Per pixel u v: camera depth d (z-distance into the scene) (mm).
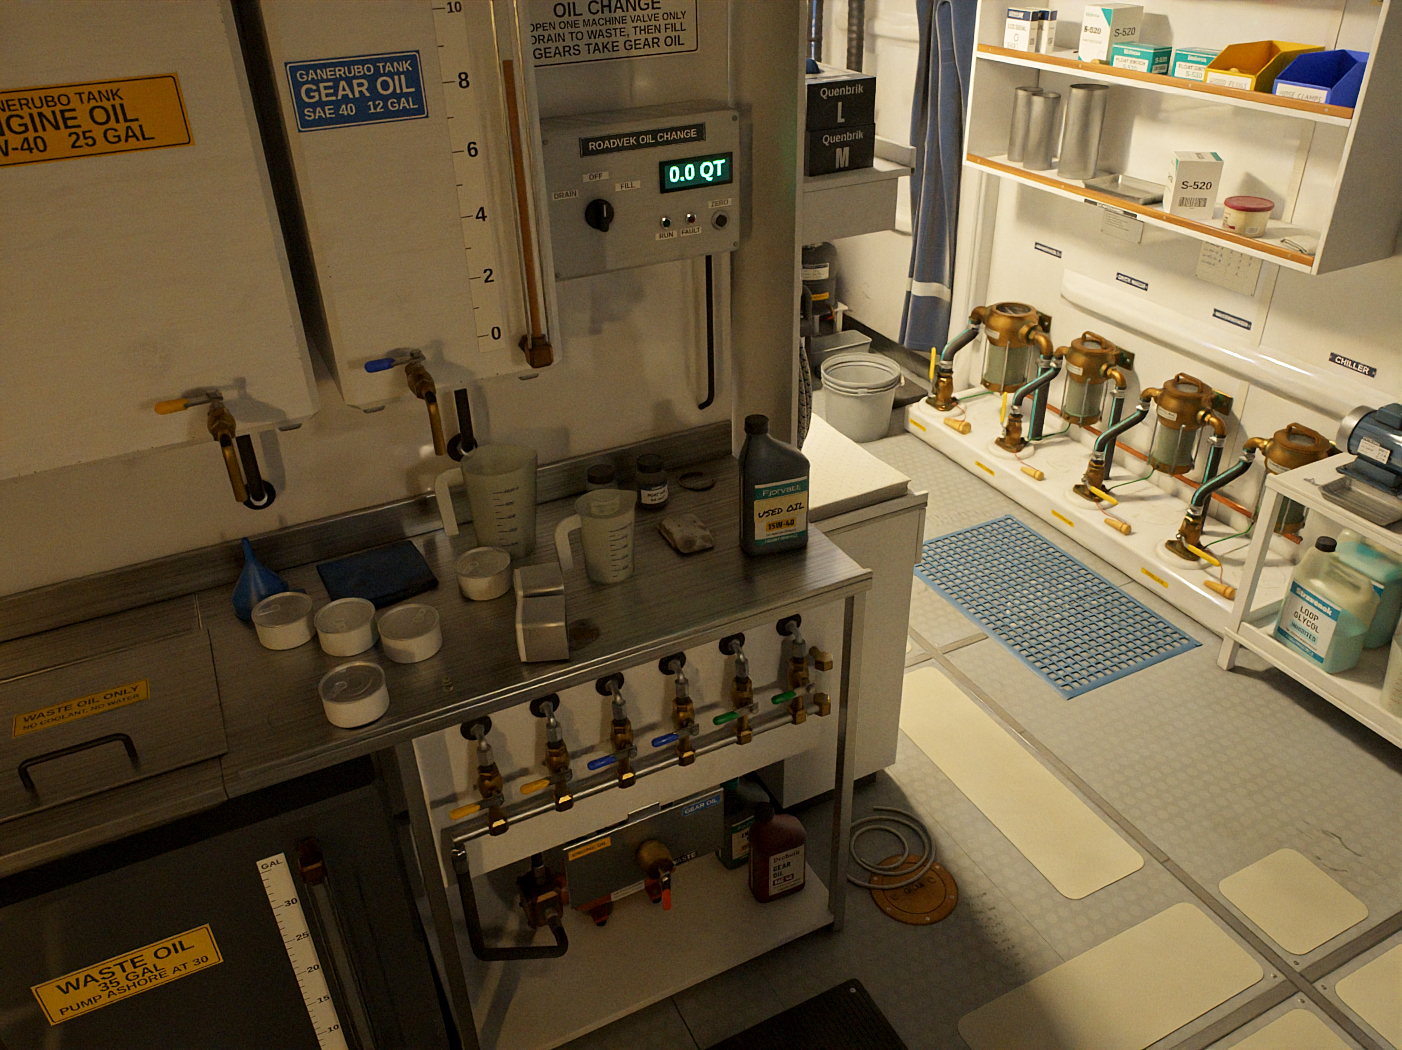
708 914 2120
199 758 1368
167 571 1667
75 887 1358
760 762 1912
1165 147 3080
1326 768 2478
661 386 1936
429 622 1546
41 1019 1419
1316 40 2606
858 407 3858
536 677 1482
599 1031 1964
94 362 1224
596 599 1658
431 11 1215
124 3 1084
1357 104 2291
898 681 2337
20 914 1334
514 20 1259
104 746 1391
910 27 3919
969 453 3702
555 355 1481
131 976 1451
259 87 1383
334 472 1733
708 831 1923
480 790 1591
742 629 1614
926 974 2047
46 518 1566
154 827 1400
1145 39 3049
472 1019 1768
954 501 3568
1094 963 2054
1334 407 2764
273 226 1247
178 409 1235
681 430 1999
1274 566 3015
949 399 3916
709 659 1739
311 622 1585
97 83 1104
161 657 1550
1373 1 2461
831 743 2331
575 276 1642
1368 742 2547
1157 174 3129
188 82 1141
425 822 1528
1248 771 2478
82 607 1633
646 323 1864
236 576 1721
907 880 2236
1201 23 2876
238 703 1469
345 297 1318
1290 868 2233
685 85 1700
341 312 1324
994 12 3262
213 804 1424
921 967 2060
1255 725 2608
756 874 2101
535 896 2031
